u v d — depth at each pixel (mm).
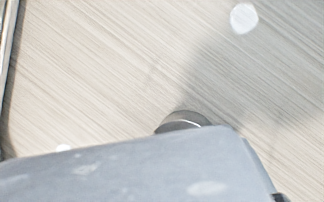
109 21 151
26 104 170
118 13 150
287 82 140
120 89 157
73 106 164
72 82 161
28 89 167
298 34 135
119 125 161
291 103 142
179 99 152
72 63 159
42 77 164
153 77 152
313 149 144
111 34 152
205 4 141
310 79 138
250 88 144
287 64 139
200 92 149
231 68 144
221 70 145
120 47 153
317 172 145
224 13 140
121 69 155
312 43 135
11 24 155
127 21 149
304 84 139
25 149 175
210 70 146
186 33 145
